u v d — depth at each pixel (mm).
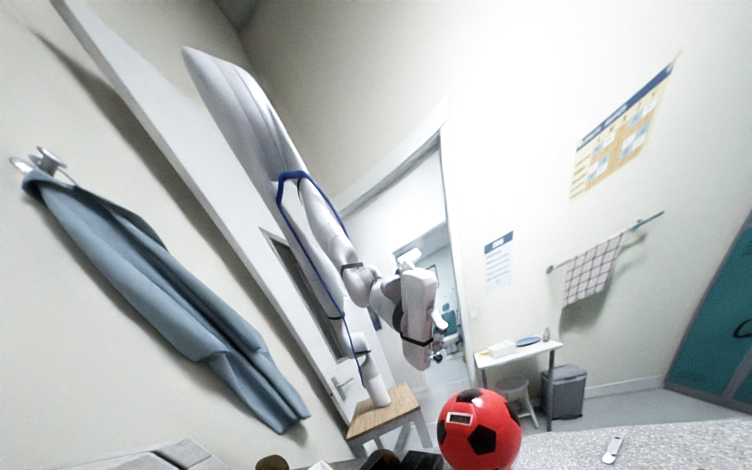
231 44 1290
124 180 771
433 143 1331
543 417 1808
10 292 590
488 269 1514
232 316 756
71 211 648
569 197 1318
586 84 1185
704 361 1475
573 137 1239
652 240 1371
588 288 1376
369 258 2665
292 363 1076
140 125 851
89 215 666
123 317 678
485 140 1275
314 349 1079
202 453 355
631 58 1159
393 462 438
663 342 1600
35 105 704
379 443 1149
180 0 1122
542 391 1793
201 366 770
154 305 666
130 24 934
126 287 655
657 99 1190
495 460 271
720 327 1397
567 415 1688
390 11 1205
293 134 1438
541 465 368
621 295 1494
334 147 1412
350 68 1287
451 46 1198
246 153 439
